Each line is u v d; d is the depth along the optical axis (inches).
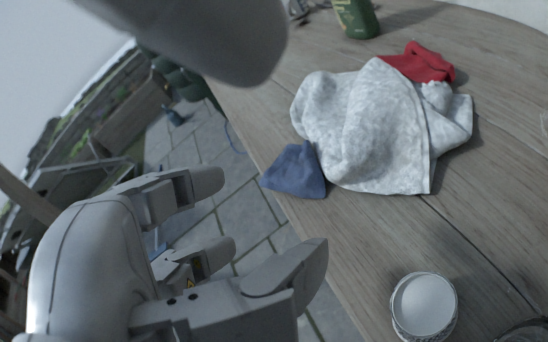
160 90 140.34
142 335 2.62
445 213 9.55
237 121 22.15
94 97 149.08
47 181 64.49
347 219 11.78
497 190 8.77
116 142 143.99
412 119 11.09
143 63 154.01
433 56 13.24
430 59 13.42
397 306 6.74
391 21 20.25
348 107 14.38
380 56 15.71
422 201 10.41
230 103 25.03
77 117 149.99
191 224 70.94
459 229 8.90
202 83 63.54
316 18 28.34
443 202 9.86
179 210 6.30
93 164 86.11
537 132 8.78
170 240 71.45
